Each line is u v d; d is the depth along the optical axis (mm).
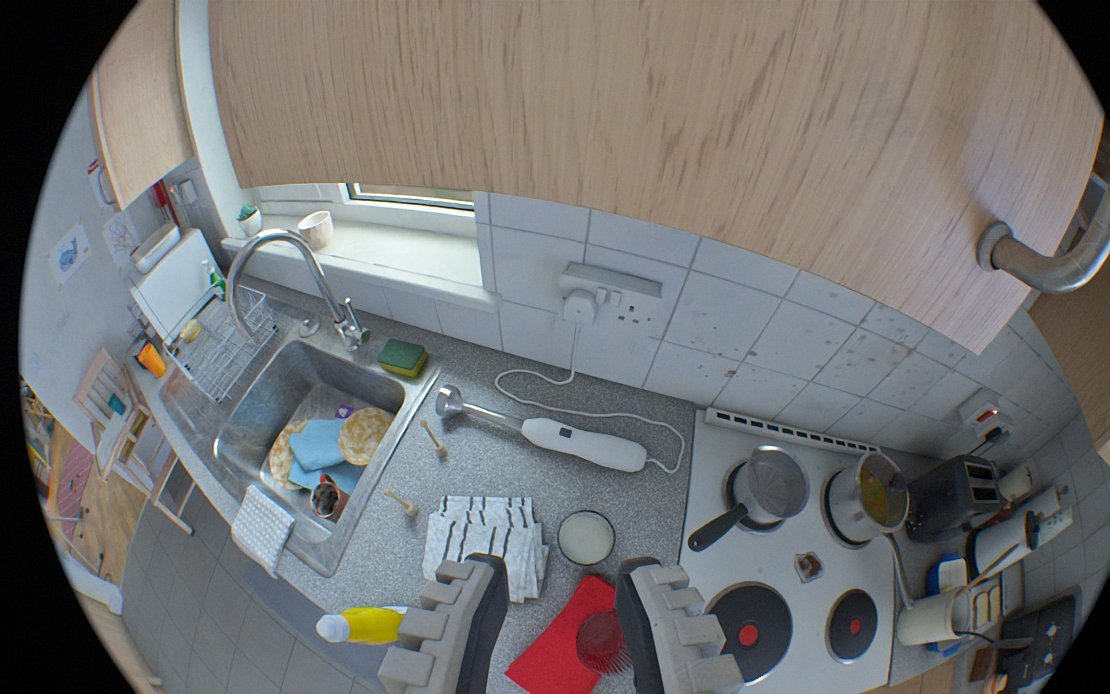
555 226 455
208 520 836
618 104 73
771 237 88
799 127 63
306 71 68
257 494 386
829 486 553
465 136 87
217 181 538
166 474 642
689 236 415
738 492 515
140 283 369
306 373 716
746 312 477
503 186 98
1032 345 266
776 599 406
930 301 80
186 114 305
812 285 408
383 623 245
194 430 418
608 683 321
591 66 66
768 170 74
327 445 627
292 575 330
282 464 585
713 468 581
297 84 72
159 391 429
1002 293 61
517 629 368
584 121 78
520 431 564
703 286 466
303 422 663
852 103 52
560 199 98
